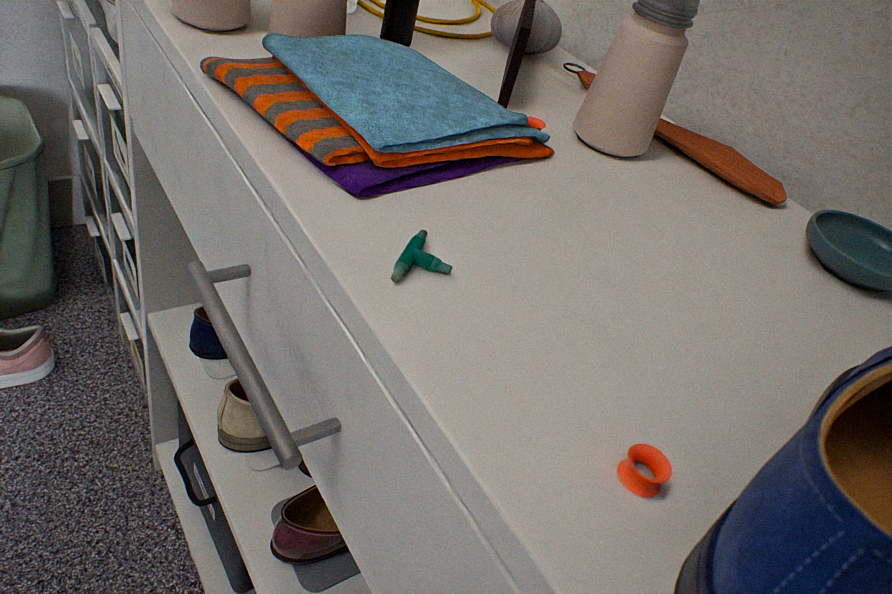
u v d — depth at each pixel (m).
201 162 0.449
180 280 0.790
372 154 0.354
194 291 0.813
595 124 0.451
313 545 0.583
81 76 0.967
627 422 0.268
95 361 1.131
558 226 0.374
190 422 0.699
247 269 0.402
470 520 0.243
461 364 0.273
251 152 0.363
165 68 0.479
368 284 0.299
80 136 1.023
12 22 1.101
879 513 0.231
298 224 0.324
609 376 0.287
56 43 1.156
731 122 0.517
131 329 0.996
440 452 0.250
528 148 0.423
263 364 0.421
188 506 0.900
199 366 0.751
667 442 0.265
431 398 0.255
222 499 0.637
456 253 0.332
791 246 0.419
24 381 1.058
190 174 0.480
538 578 0.213
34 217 1.057
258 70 0.404
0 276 1.091
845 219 0.430
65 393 1.070
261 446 0.675
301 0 0.456
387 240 0.328
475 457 0.238
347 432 0.325
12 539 0.882
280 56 0.401
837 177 0.461
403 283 0.305
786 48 0.472
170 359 0.750
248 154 0.365
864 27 0.429
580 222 0.383
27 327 1.047
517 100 0.503
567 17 0.634
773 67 0.482
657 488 0.244
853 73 0.439
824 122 0.461
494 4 0.693
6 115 1.122
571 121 0.495
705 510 0.243
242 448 0.669
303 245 0.324
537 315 0.309
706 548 0.203
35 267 1.121
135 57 0.555
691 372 0.302
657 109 0.441
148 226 0.718
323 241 0.316
